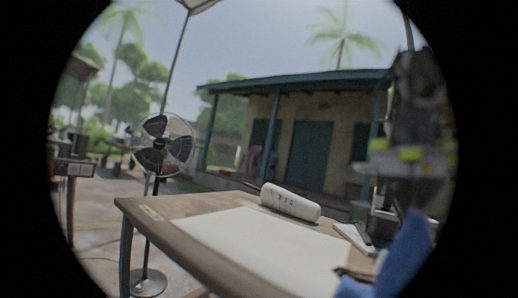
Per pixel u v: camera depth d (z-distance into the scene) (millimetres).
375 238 503
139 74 15660
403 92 241
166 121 1095
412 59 202
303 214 663
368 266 373
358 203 2490
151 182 4146
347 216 3008
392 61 240
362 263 387
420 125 181
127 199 531
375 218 516
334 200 3886
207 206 643
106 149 6999
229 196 864
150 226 396
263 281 282
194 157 5340
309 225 633
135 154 1067
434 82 179
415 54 201
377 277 218
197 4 1816
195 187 4598
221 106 19148
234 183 4418
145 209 488
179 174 5601
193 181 5231
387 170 260
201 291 835
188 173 5387
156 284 1086
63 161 1058
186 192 3907
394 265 206
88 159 4416
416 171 224
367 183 2995
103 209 2069
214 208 635
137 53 15031
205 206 638
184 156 1109
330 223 699
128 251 526
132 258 1325
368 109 355
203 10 1827
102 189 2795
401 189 240
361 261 397
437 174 199
